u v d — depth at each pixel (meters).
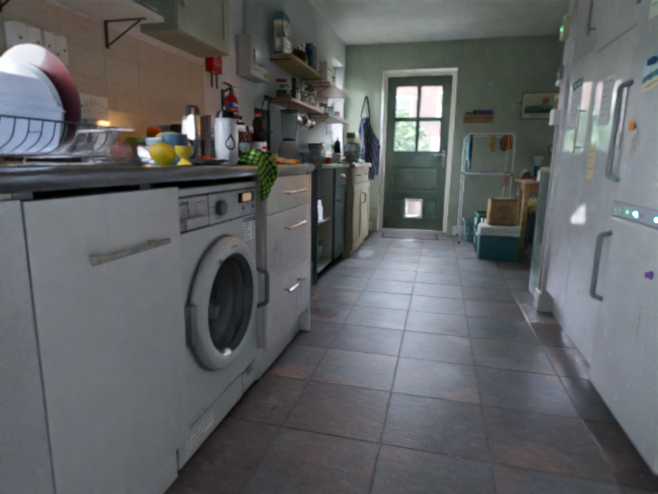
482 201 5.567
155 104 1.989
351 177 4.159
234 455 1.414
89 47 1.603
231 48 2.673
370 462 1.389
